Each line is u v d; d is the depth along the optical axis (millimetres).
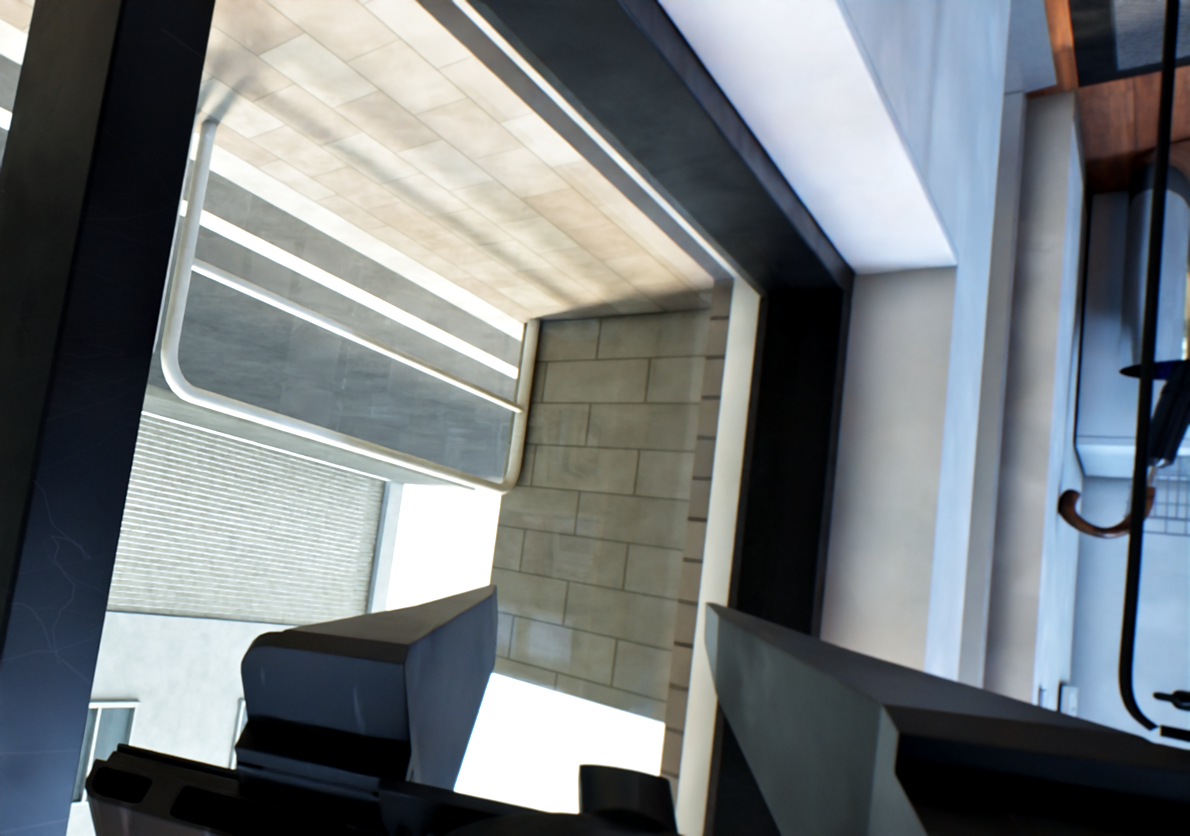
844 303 817
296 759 132
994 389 1485
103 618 257
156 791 142
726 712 152
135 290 260
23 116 298
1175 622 1882
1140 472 535
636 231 2437
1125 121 1576
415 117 2028
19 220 282
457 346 4515
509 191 2330
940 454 761
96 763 152
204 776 144
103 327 253
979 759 91
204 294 4405
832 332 814
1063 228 1492
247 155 2405
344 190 2523
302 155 2342
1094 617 1979
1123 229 1785
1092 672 1965
